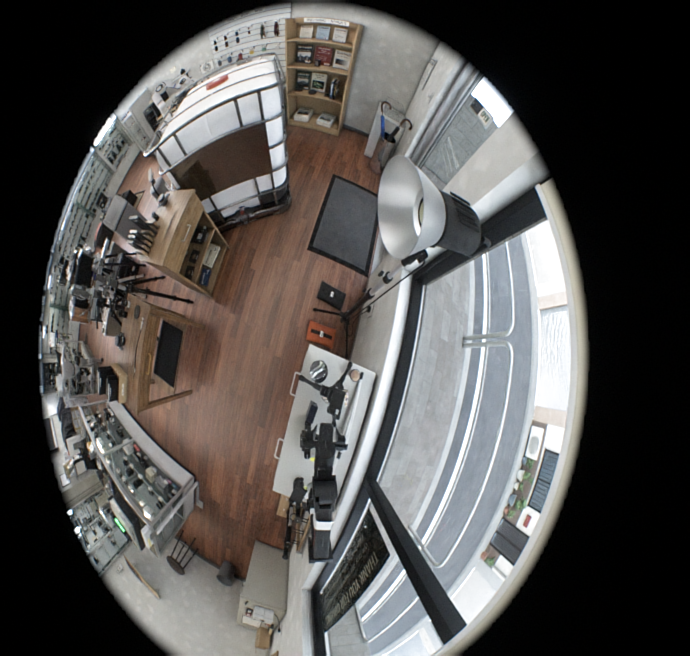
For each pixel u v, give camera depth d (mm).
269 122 676
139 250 662
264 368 1578
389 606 1800
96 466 501
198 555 1446
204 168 772
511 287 920
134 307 732
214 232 1276
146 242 674
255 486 1563
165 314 930
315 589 806
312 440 622
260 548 1468
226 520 1534
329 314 1615
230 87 426
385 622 1805
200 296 1539
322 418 885
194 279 1194
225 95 425
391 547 1657
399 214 333
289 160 1599
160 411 1494
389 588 1788
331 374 889
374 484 786
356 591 496
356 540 724
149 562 716
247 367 1568
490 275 1928
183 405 1519
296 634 494
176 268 901
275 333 1586
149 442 1349
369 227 1642
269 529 1566
